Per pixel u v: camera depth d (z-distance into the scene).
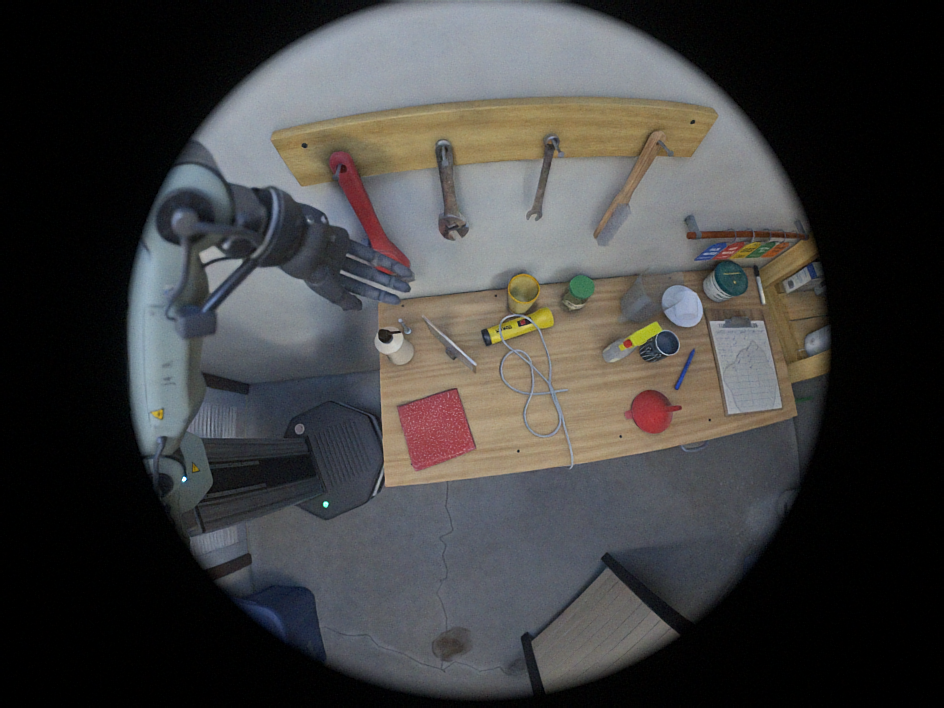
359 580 1.421
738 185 0.536
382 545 1.471
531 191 0.530
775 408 0.783
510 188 0.518
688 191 0.555
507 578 1.429
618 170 0.496
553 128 0.389
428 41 0.282
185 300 0.188
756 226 0.683
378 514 1.512
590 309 0.868
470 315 0.864
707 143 0.437
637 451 0.762
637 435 0.773
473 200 0.537
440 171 0.429
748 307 0.871
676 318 0.853
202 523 0.641
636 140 0.414
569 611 1.270
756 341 0.837
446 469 0.754
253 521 1.488
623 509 1.512
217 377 1.442
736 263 0.887
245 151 0.367
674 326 0.854
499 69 0.322
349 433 1.381
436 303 0.874
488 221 0.598
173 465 0.256
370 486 1.320
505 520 1.506
